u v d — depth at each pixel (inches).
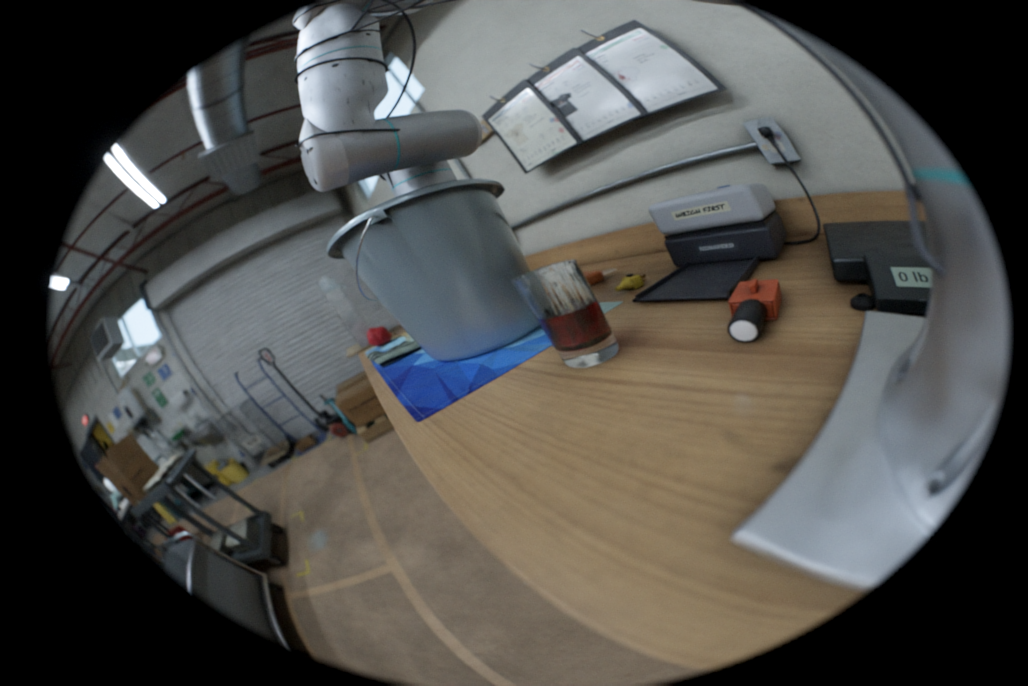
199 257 63.22
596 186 28.15
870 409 2.60
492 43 15.35
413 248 12.65
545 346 13.88
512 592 20.24
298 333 99.96
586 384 9.29
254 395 87.83
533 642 9.53
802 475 2.53
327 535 35.94
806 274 9.82
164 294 54.05
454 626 13.17
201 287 72.02
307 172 8.92
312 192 87.17
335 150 7.54
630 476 4.95
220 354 79.27
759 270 12.75
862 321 5.21
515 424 8.44
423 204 11.93
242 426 79.30
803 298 8.21
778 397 5.03
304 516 43.26
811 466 2.57
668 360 8.71
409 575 24.92
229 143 25.43
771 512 2.25
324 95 5.22
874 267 4.94
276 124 43.21
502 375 12.44
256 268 87.46
